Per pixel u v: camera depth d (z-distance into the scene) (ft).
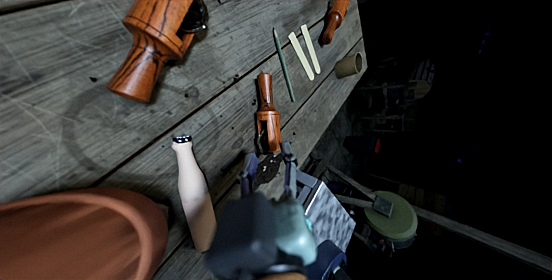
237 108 0.614
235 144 0.629
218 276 0.187
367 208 2.786
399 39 8.774
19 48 0.286
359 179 9.462
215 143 0.570
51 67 0.312
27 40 0.290
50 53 0.309
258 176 0.727
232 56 0.573
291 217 0.216
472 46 16.633
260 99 0.626
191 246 0.558
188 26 0.414
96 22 0.344
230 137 0.609
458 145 31.405
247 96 0.638
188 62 0.477
